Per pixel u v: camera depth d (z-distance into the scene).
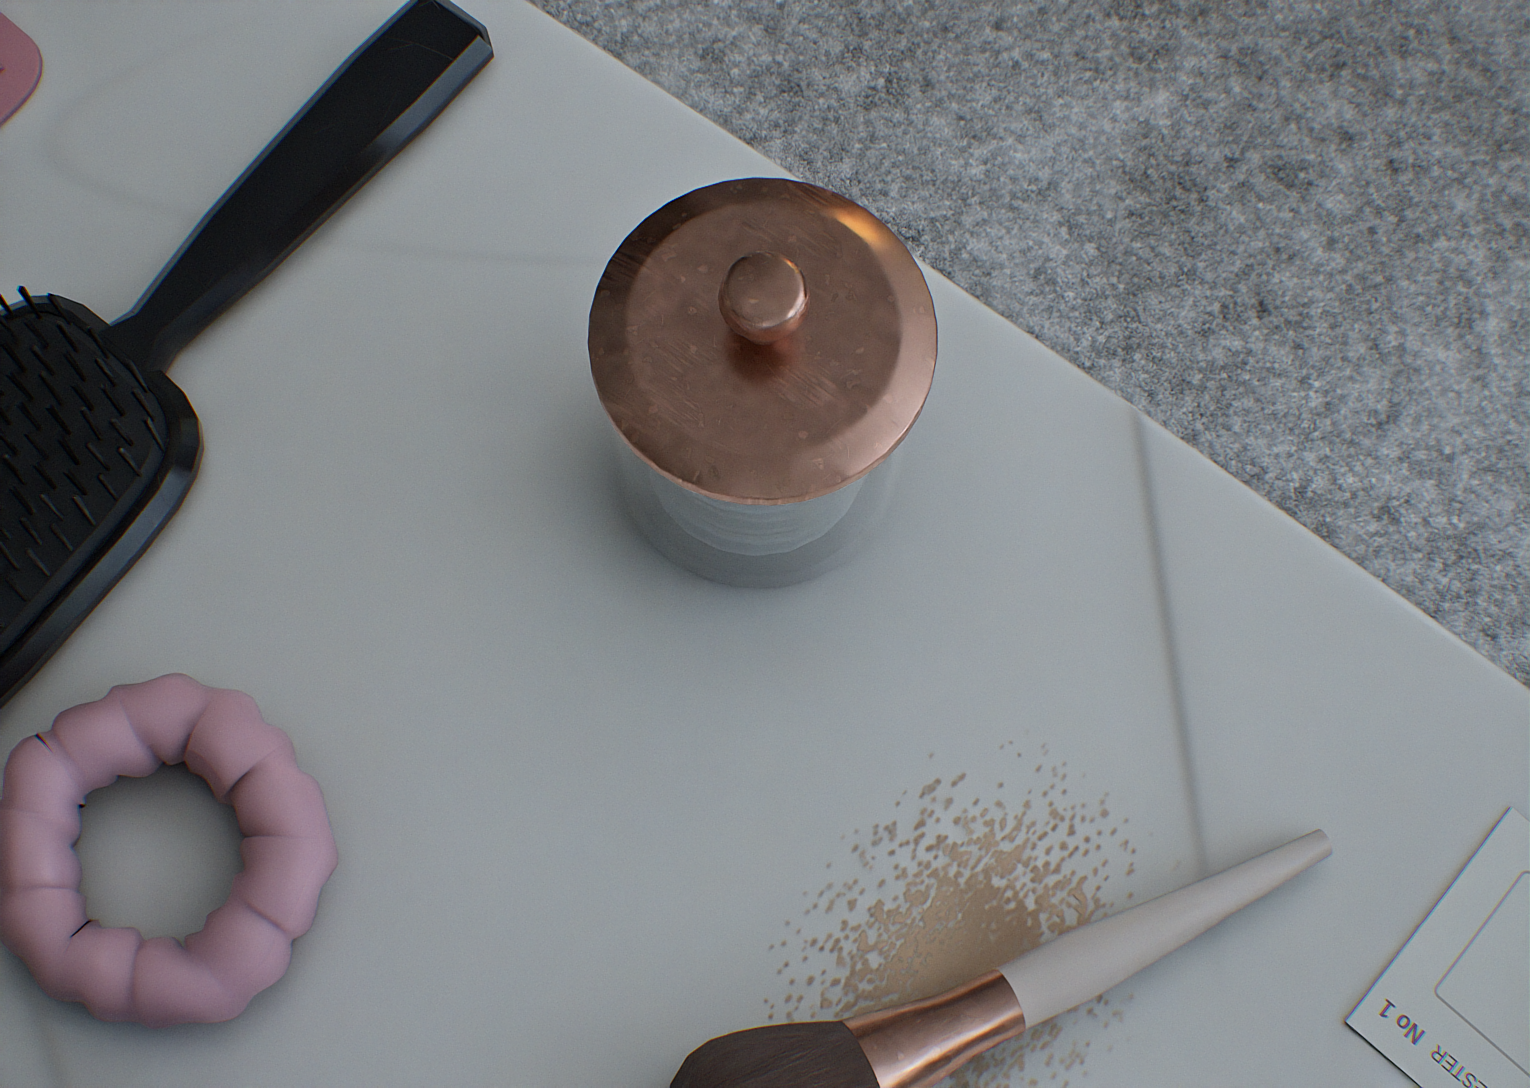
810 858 0.549
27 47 0.611
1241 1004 0.539
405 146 0.599
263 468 0.577
